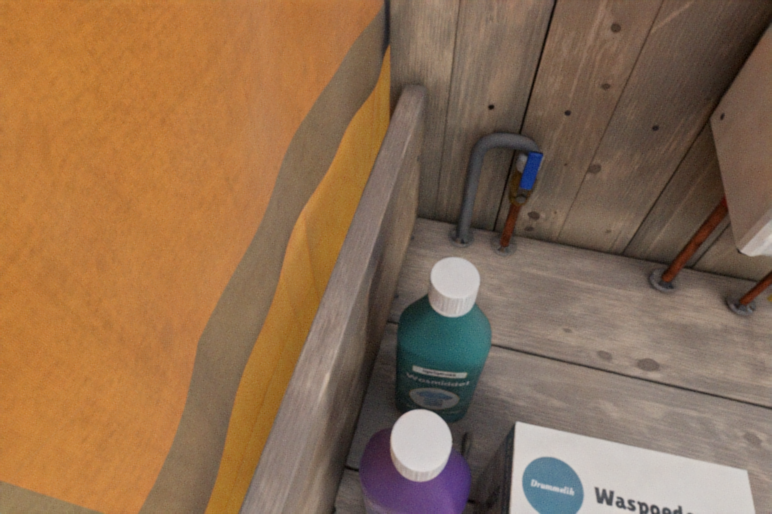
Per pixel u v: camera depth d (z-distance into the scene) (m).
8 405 0.163
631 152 0.611
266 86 0.323
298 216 0.459
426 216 0.801
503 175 0.692
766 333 0.666
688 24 0.481
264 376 0.478
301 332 0.570
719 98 0.530
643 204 0.670
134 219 0.220
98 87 0.183
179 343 0.274
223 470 0.424
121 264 0.214
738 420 0.597
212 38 0.242
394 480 0.355
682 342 0.659
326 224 0.582
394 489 0.362
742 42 0.481
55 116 0.170
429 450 0.319
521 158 0.605
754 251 0.409
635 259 0.739
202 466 0.316
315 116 0.431
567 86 0.563
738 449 0.577
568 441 0.380
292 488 0.338
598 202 0.687
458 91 0.604
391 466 0.353
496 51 0.552
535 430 0.385
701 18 0.474
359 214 0.477
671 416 0.601
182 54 0.223
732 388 0.621
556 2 0.496
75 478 0.202
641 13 0.484
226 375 0.353
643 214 0.684
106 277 0.202
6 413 0.163
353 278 0.434
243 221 0.322
